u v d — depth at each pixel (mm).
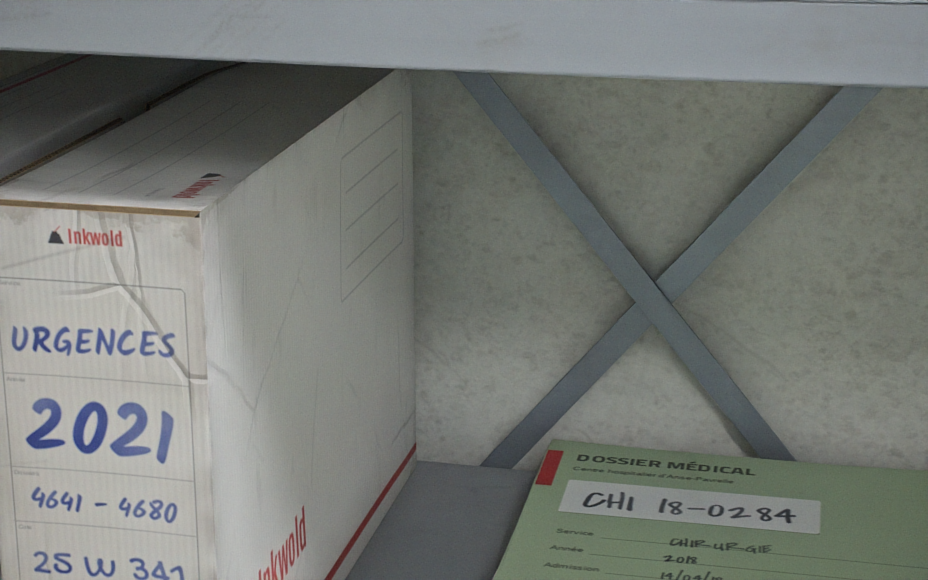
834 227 1030
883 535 941
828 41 614
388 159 992
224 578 770
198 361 732
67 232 727
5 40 686
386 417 1029
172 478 752
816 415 1067
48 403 754
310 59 660
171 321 729
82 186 754
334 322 918
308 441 888
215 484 750
